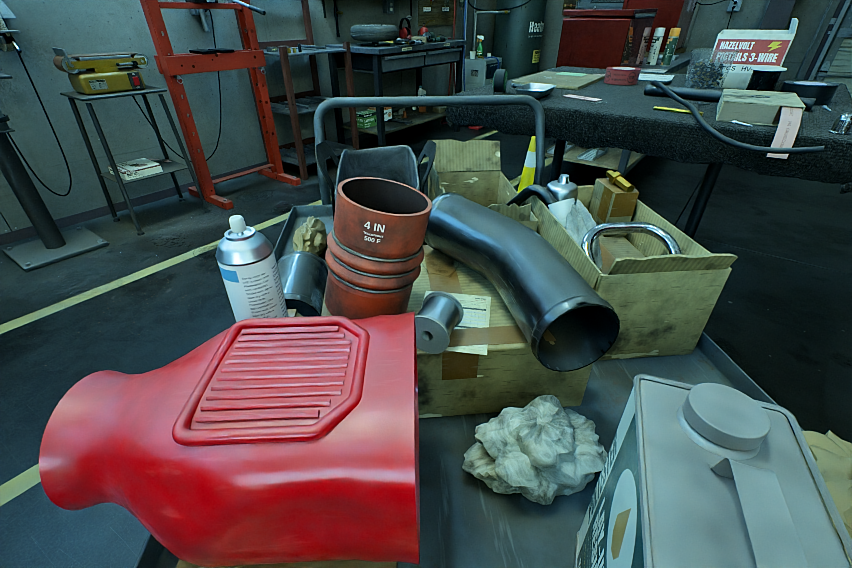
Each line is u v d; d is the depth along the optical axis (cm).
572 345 54.2
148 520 33.5
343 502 32.0
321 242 96.1
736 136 105.4
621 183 83.3
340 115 397.3
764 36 142.5
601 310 51.7
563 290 48.2
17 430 140.0
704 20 472.6
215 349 40.1
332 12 366.0
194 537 32.9
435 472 53.4
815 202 302.4
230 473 31.2
